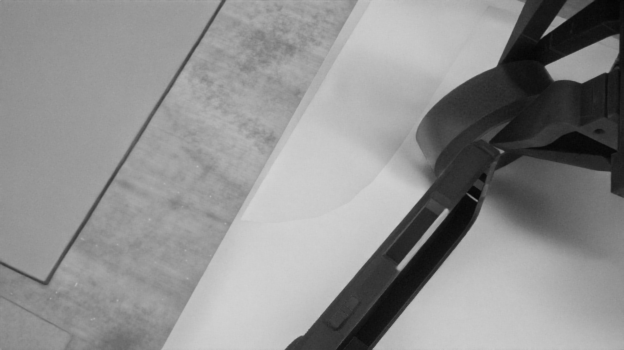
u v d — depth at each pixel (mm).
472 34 505
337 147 474
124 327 463
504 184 464
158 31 536
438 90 489
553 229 453
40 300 470
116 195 496
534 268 444
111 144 503
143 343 460
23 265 472
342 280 442
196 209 492
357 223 455
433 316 434
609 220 455
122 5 544
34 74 523
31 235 479
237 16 548
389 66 496
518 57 432
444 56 499
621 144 332
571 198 460
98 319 465
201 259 479
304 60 534
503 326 431
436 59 498
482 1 515
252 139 511
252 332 430
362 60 498
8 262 473
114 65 526
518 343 428
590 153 384
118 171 502
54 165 497
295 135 478
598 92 349
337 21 546
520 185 464
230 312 435
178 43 532
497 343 428
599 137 356
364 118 482
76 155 500
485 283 441
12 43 533
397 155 472
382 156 472
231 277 443
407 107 485
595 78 353
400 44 502
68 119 510
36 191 491
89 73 523
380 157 472
